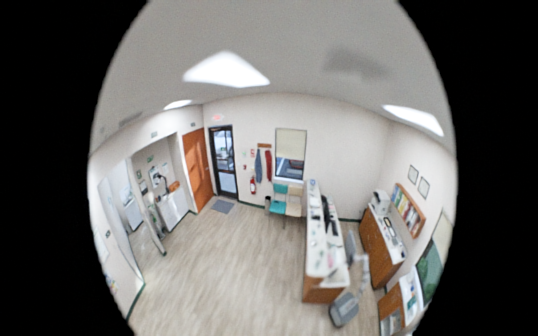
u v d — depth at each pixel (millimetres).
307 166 3057
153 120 1561
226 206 3899
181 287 1536
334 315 1242
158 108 1327
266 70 1025
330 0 140
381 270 1348
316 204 2335
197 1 109
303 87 1765
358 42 287
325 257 1404
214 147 3737
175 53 322
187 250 2336
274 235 3059
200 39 328
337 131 2544
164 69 395
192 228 2950
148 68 252
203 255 2352
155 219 2112
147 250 1766
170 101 1312
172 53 304
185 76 679
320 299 1521
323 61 644
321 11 208
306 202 3431
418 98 248
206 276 1953
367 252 2089
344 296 1393
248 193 3853
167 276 1564
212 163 3830
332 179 2988
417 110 392
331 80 1060
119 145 696
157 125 1710
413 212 921
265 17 289
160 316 718
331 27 277
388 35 112
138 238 1852
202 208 3711
